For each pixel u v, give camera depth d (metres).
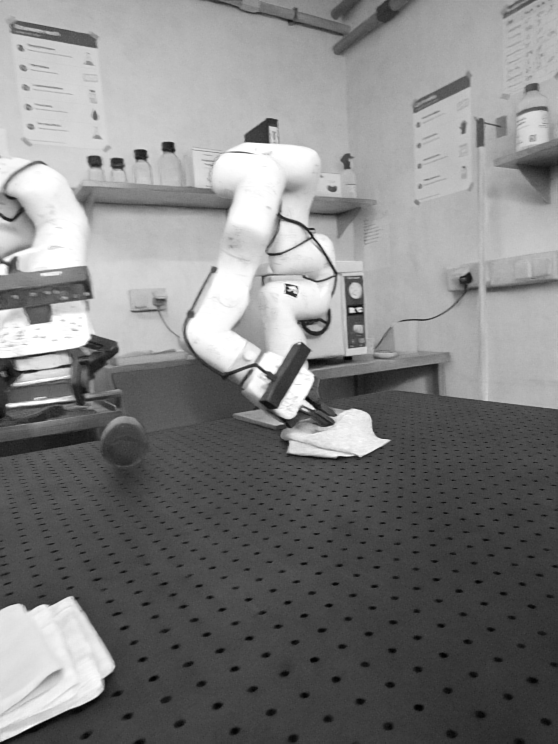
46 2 1.914
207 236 2.282
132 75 2.083
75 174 1.998
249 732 0.312
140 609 0.455
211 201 2.148
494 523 0.583
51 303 0.587
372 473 0.791
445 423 1.094
